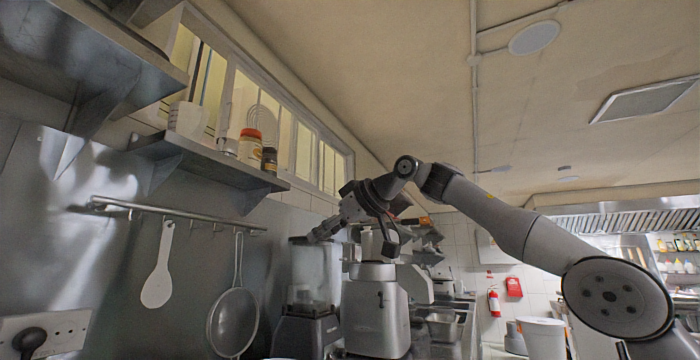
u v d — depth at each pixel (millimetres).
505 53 1312
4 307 465
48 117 555
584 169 2875
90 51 440
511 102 1705
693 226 3555
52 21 386
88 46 430
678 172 2947
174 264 736
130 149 666
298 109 1516
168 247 646
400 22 1148
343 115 1867
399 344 1050
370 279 1145
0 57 454
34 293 499
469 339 1359
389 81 1518
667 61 1356
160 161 714
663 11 1090
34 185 517
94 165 606
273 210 1137
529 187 3549
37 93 545
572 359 3348
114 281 610
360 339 1090
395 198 2382
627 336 202
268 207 1112
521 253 267
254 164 906
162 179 685
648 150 2395
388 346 1038
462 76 1473
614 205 3439
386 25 1163
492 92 1608
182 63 2138
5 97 505
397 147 2369
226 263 889
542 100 1682
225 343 771
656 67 1397
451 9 1088
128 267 638
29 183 512
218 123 1007
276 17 1129
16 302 478
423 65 1394
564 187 3534
